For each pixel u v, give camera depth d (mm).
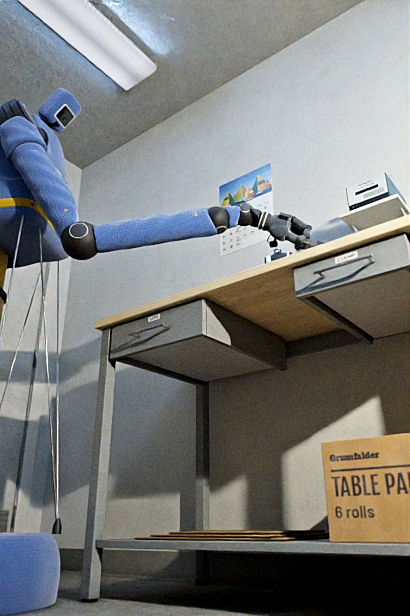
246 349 1665
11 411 2598
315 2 2359
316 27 2478
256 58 2640
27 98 2873
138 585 1838
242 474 1950
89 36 2447
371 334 1649
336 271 1283
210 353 1719
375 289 1330
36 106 2928
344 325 1526
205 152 2706
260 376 2043
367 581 1561
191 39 2533
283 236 1604
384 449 1142
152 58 2634
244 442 1990
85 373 2730
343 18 2398
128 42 2502
